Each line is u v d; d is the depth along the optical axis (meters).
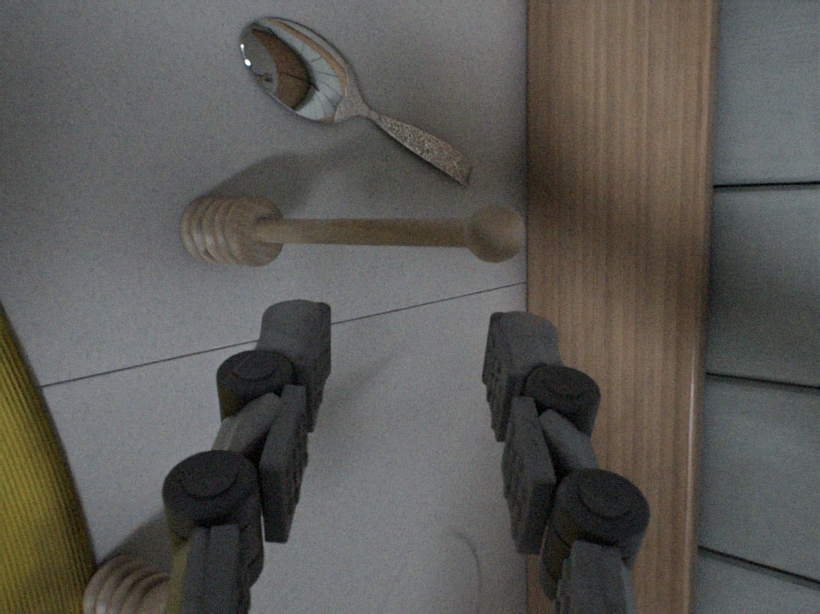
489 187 0.323
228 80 0.206
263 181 0.219
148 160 0.187
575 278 0.338
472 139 0.309
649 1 0.296
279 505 0.100
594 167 0.323
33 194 0.165
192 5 0.194
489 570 0.352
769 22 0.284
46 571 0.173
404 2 0.265
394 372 0.278
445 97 0.291
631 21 0.303
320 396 0.130
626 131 0.311
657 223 0.308
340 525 0.260
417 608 0.304
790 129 0.284
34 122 0.164
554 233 0.342
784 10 0.280
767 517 0.312
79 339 0.177
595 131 0.321
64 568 0.177
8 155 0.160
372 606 0.279
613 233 0.322
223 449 0.102
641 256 0.315
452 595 0.326
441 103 0.289
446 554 0.319
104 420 0.184
